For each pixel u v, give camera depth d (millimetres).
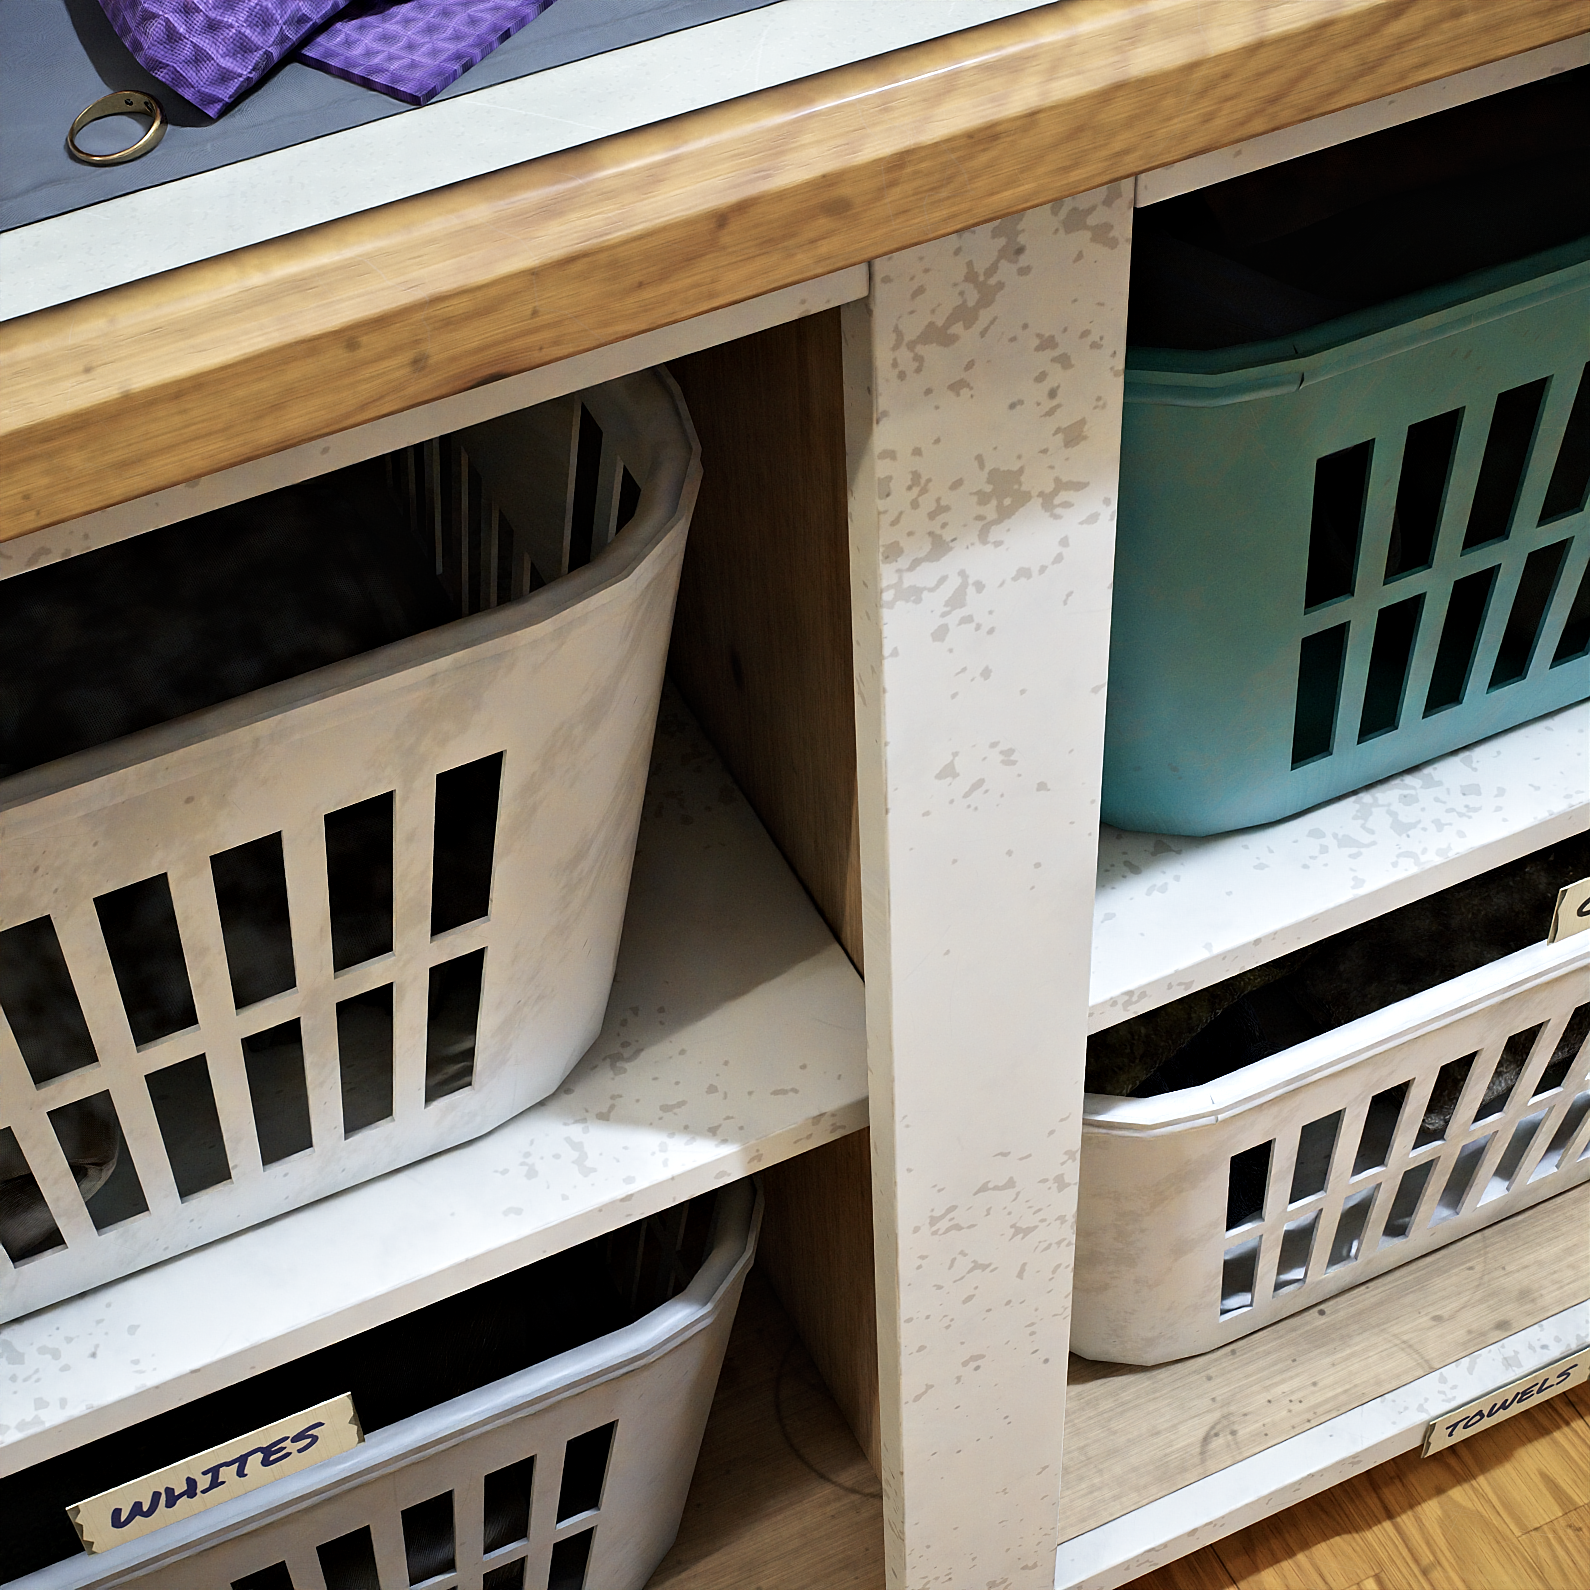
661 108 585
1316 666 1059
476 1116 918
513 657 741
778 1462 1244
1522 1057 1272
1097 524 750
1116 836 1012
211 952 784
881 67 592
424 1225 913
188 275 554
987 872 833
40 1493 1149
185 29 581
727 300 597
